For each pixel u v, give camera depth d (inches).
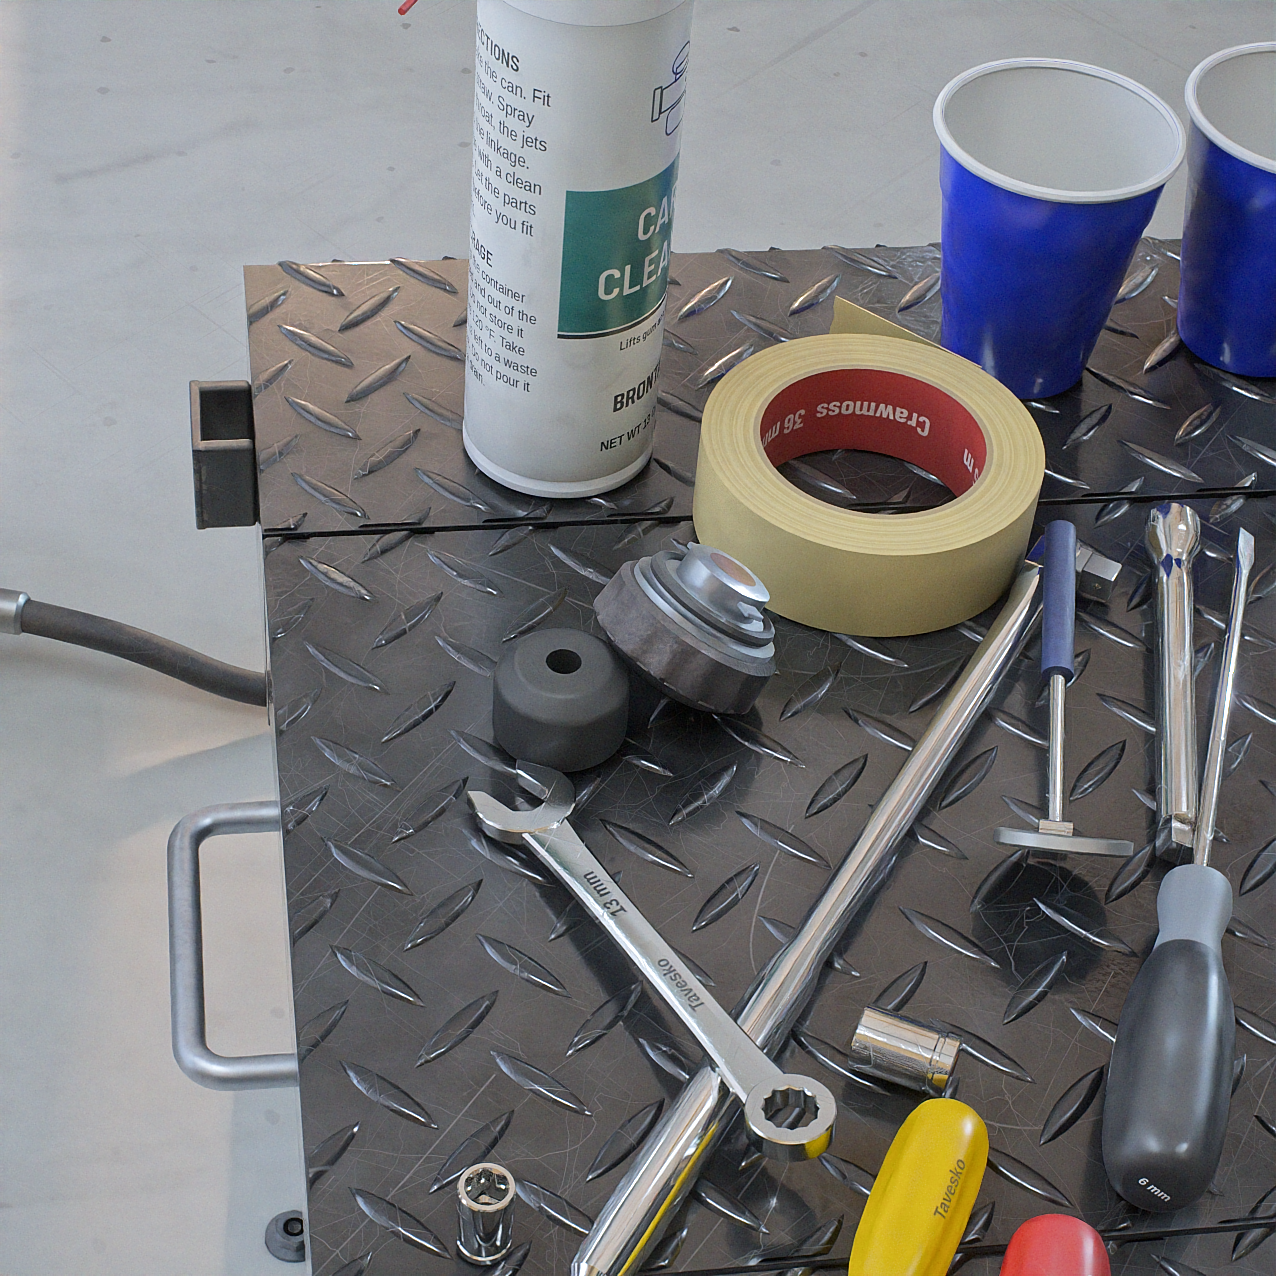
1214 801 32.74
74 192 54.00
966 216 36.99
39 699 43.78
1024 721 34.27
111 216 53.50
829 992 30.94
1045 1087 30.16
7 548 46.32
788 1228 28.58
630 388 35.86
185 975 31.74
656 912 31.63
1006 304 37.60
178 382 49.89
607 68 32.18
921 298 40.67
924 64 59.68
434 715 33.72
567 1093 29.59
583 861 31.49
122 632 43.01
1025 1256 27.37
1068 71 38.25
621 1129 29.30
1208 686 35.04
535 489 36.62
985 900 32.04
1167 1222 28.97
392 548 35.89
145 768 42.84
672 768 33.33
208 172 54.82
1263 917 32.22
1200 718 34.60
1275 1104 30.21
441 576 35.58
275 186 54.63
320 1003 30.33
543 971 30.80
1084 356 38.78
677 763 33.40
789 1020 29.98
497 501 36.71
